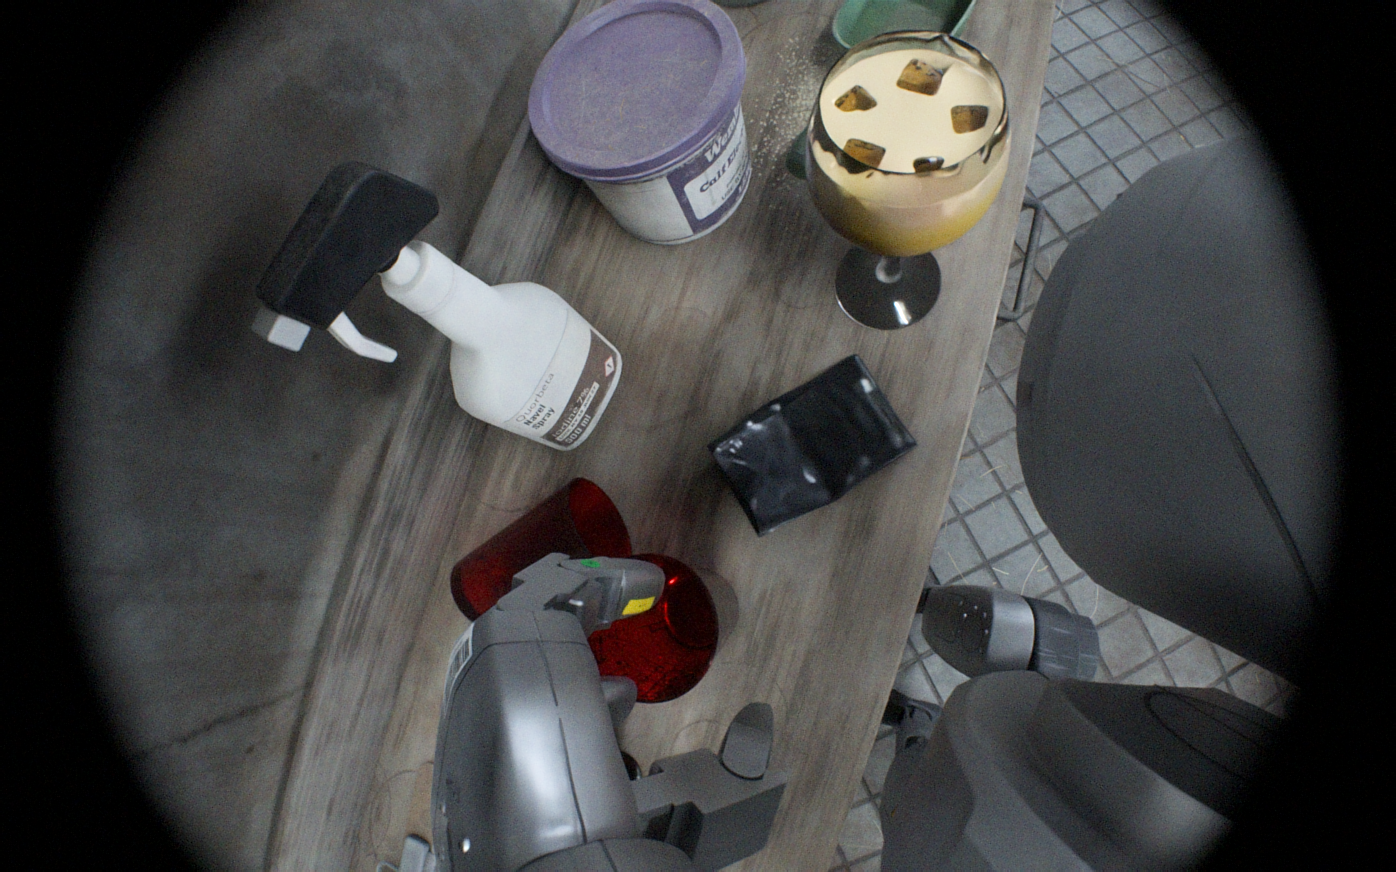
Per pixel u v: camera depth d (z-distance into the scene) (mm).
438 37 349
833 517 409
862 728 379
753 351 446
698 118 352
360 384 383
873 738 377
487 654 144
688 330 463
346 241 233
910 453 403
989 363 1214
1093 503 63
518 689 135
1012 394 1191
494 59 400
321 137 301
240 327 292
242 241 279
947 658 584
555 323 365
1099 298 60
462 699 140
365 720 440
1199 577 53
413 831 444
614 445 462
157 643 284
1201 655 1006
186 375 271
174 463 276
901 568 391
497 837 110
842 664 390
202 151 242
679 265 476
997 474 1172
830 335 433
